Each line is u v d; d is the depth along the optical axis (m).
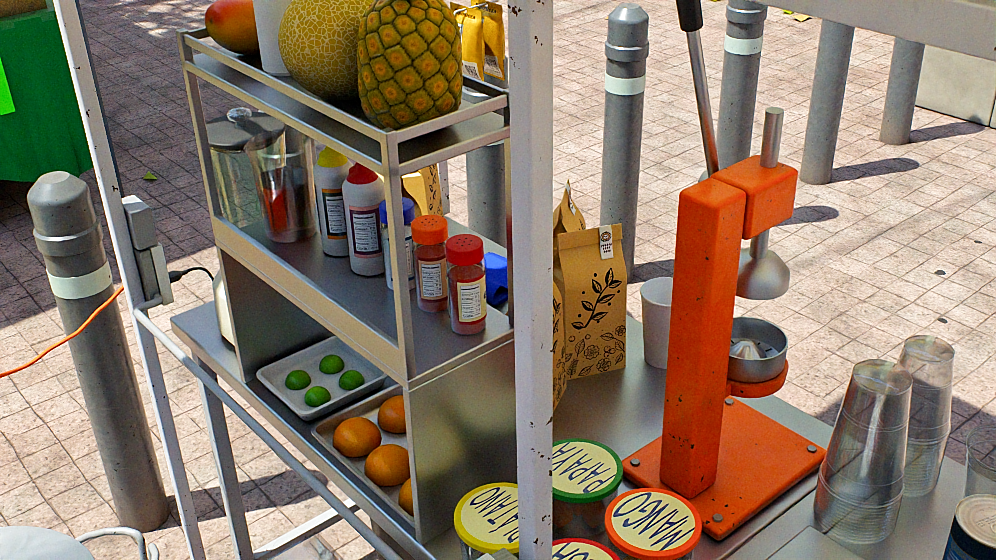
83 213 2.100
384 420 1.582
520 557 1.020
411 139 1.166
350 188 1.397
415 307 1.387
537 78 0.757
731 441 1.520
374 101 1.135
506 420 1.399
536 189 0.801
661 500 1.331
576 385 1.677
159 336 1.670
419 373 1.258
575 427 1.585
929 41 0.512
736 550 1.307
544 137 0.785
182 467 1.988
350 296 1.415
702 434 1.363
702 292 1.248
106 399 2.301
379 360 1.285
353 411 1.602
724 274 1.247
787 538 1.321
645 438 1.559
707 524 1.378
